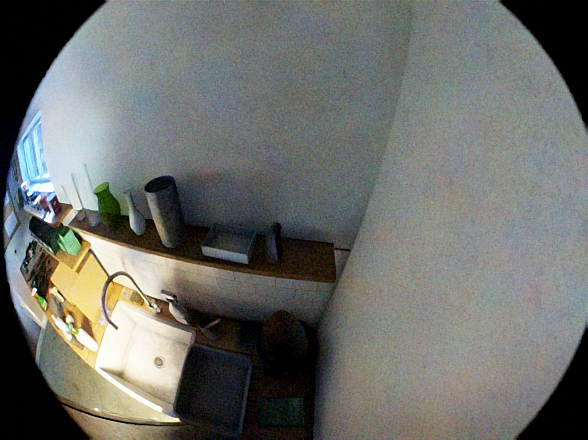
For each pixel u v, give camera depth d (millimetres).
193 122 393
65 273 618
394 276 337
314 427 600
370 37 265
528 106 66
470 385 104
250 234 571
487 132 134
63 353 660
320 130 410
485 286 135
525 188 93
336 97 361
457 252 188
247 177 487
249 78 337
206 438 441
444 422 104
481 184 154
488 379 86
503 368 75
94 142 378
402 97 331
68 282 638
